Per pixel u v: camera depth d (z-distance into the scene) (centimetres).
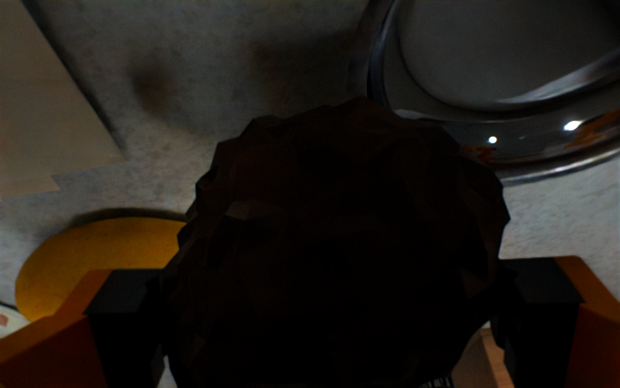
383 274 7.3
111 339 9.1
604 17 17.5
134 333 9.0
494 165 21.5
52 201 23.7
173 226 24.4
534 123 21.4
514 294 9.0
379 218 7.5
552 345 8.8
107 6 15.8
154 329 9.9
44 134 19.4
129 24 16.5
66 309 9.0
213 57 18.1
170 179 23.7
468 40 17.4
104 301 9.2
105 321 8.9
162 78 18.6
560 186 30.1
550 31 17.7
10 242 26.0
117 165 22.3
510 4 16.4
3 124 18.6
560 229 35.3
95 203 24.3
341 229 7.2
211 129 21.3
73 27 16.3
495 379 50.9
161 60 17.9
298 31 17.8
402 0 15.4
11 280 29.3
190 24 16.8
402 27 16.4
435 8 16.1
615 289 49.2
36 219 24.7
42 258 22.6
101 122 19.3
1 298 31.0
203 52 17.9
